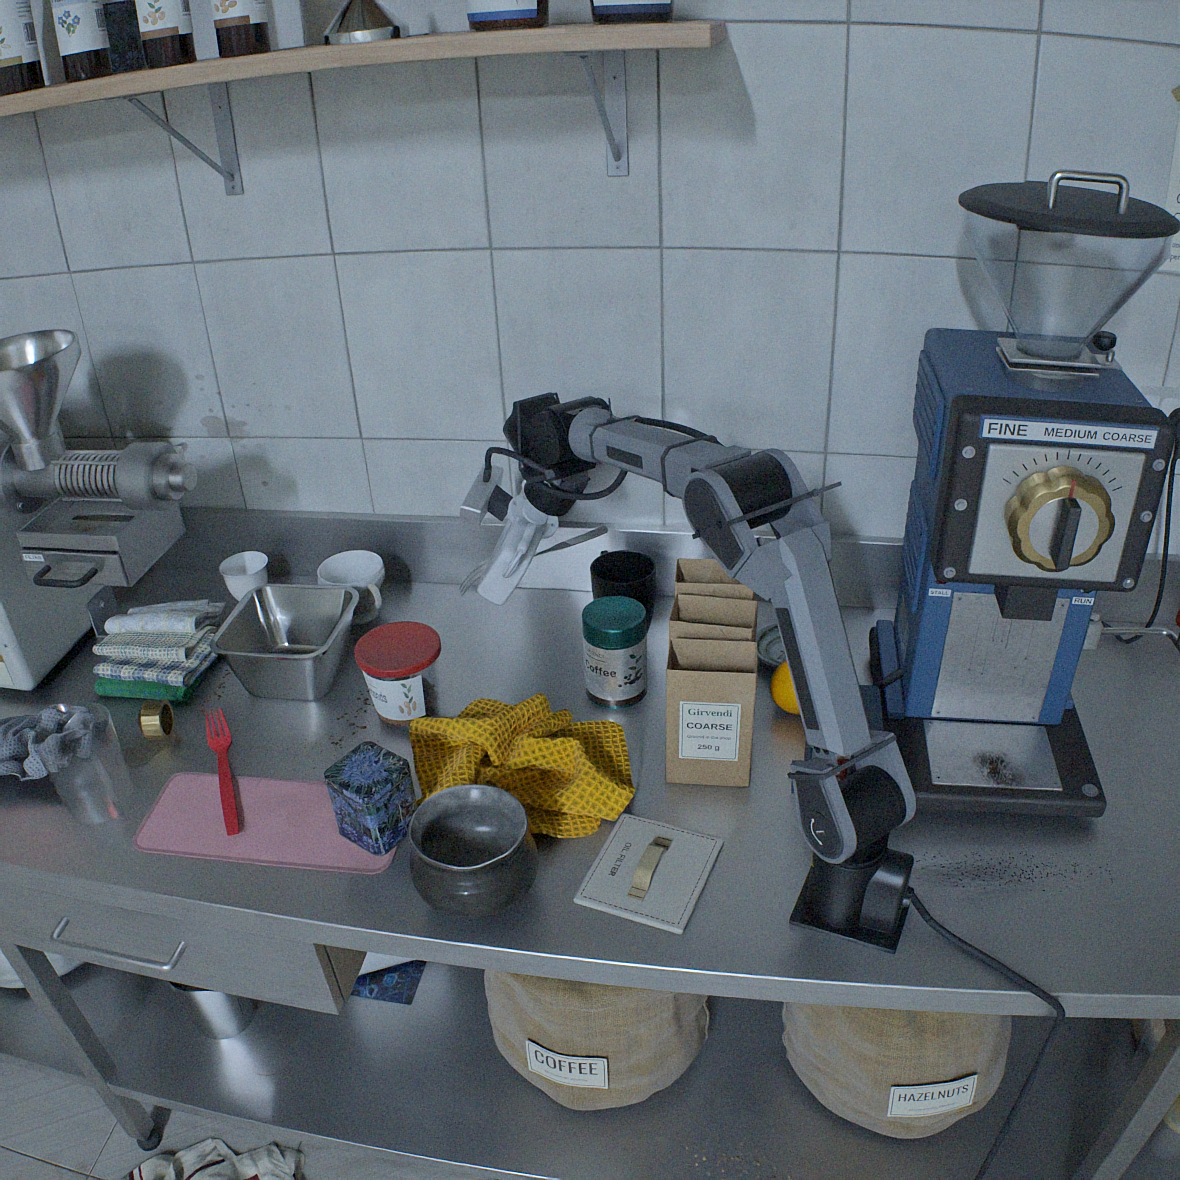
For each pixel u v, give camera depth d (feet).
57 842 3.243
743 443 4.034
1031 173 3.248
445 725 3.534
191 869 3.138
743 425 3.991
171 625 4.084
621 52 3.275
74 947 3.300
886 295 3.598
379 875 3.106
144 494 3.527
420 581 4.617
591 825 3.250
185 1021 4.719
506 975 3.654
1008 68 3.072
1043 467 2.599
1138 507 2.628
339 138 3.621
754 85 3.274
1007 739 3.317
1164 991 2.524
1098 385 2.764
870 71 3.174
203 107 3.625
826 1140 4.072
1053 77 3.054
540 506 3.617
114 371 4.360
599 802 3.254
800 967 2.731
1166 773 3.271
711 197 3.521
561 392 4.054
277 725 3.769
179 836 3.255
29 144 3.808
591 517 4.348
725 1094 4.313
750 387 3.898
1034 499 2.565
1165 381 3.550
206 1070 4.475
